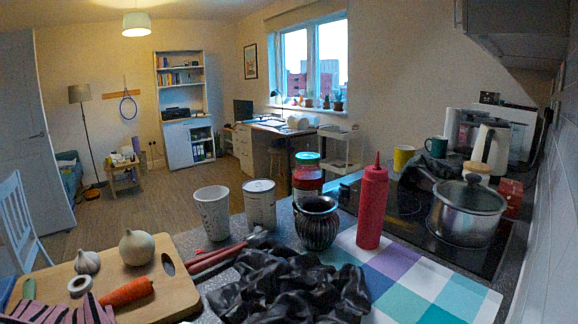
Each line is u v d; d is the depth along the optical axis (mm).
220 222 513
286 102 3559
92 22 2583
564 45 484
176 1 2564
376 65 2109
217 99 4167
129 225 2142
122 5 2305
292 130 2553
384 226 561
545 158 662
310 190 573
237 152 4006
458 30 1454
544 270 207
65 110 2690
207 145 4094
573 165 222
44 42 2247
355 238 531
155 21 3140
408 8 1700
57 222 1894
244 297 361
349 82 2410
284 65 3496
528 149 947
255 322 273
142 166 3393
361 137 2461
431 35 1629
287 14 2852
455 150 1086
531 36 499
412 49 1791
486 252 430
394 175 885
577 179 188
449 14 1464
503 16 523
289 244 520
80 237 1877
